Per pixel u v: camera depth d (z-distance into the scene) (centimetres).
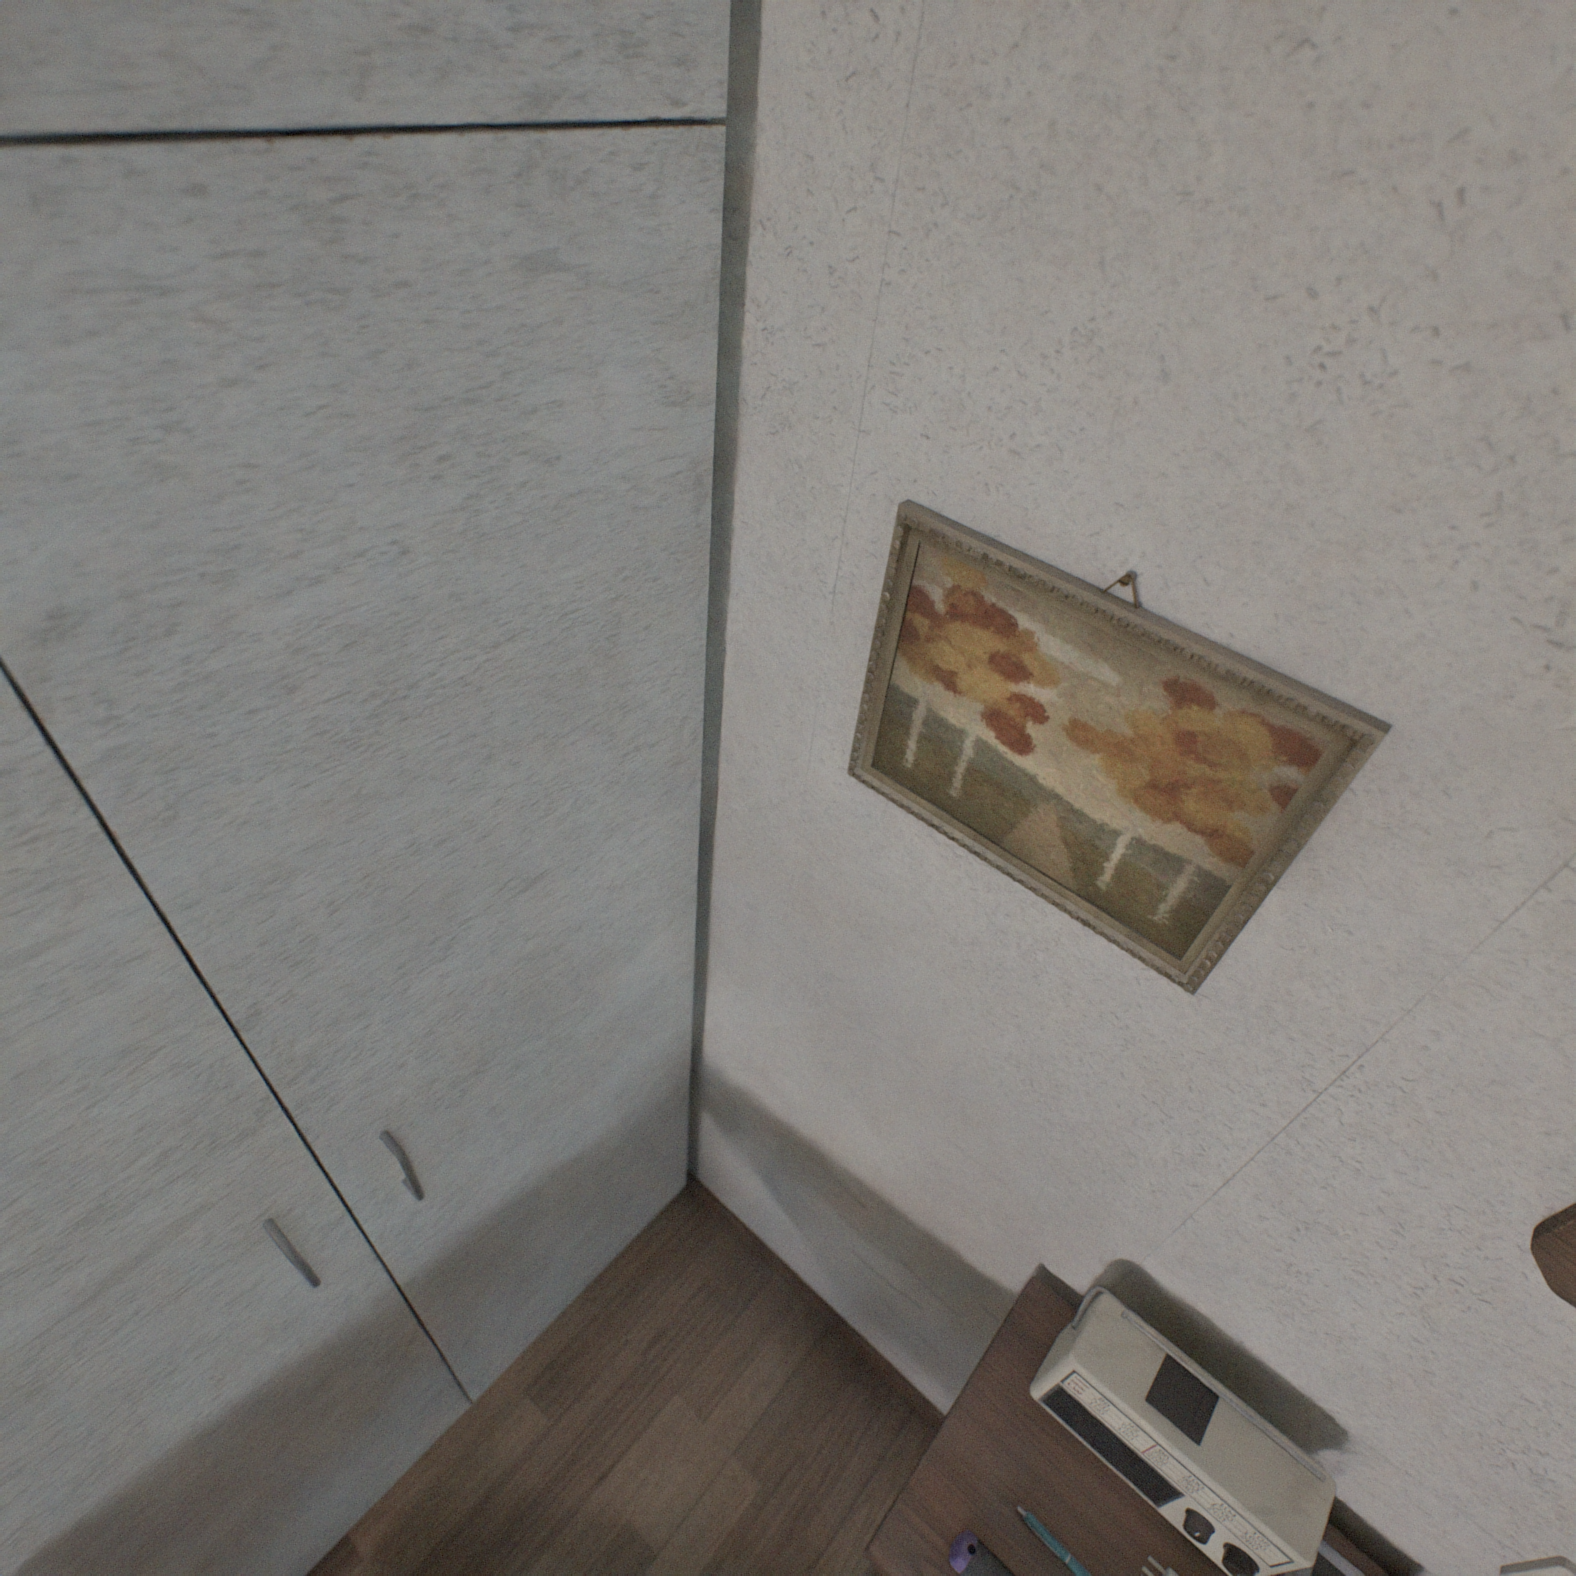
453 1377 135.3
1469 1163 64.6
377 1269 100.9
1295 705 54.5
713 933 123.5
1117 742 65.3
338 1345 103.0
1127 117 47.0
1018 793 73.9
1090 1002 81.8
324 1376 104.2
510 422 57.6
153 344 41.1
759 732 94.1
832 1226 147.7
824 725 86.8
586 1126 125.1
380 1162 90.2
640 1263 173.5
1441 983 59.3
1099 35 46.0
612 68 50.8
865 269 60.7
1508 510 44.8
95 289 38.5
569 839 86.5
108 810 50.6
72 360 39.2
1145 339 51.6
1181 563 56.7
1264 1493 82.7
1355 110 41.2
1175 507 55.2
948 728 75.4
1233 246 46.8
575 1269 152.6
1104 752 66.5
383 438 51.7
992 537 64.6
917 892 90.2
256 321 43.8
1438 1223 68.9
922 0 50.4
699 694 90.8
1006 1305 121.7
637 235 57.7
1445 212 41.0
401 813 67.9
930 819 81.2
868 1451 156.2
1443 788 53.2
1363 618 51.5
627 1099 131.4
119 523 43.7
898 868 90.3
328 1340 100.6
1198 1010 74.0
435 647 62.3
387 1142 87.1
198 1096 66.9
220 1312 82.7
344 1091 79.9
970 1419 96.9
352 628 56.6
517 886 83.9
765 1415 158.2
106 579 44.6
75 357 39.2
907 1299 142.5
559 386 59.1
